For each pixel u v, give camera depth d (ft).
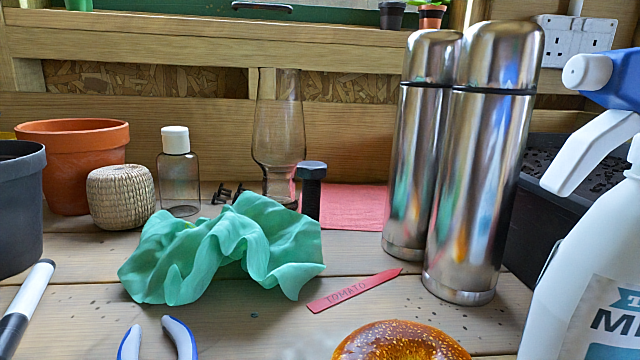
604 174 1.478
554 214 1.018
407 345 0.774
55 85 2.128
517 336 0.948
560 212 0.995
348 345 0.778
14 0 1.775
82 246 1.307
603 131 0.533
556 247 0.698
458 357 0.738
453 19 2.250
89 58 1.886
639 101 0.501
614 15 2.101
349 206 1.774
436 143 1.167
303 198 1.408
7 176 1.002
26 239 1.121
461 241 1.007
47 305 0.986
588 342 0.591
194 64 1.955
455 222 1.006
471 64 0.907
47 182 1.490
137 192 1.402
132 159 2.009
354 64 2.054
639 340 0.570
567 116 2.238
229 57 1.965
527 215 1.135
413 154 1.194
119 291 1.060
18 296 0.934
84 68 2.118
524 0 2.015
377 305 1.049
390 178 1.299
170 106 1.946
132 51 1.900
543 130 2.249
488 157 0.925
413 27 2.273
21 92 1.846
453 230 1.014
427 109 1.140
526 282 1.171
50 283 1.088
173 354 0.839
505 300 1.100
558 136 2.037
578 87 0.520
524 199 1.142
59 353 0.827
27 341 0.858
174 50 1.922
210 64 1.965
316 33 1.985
